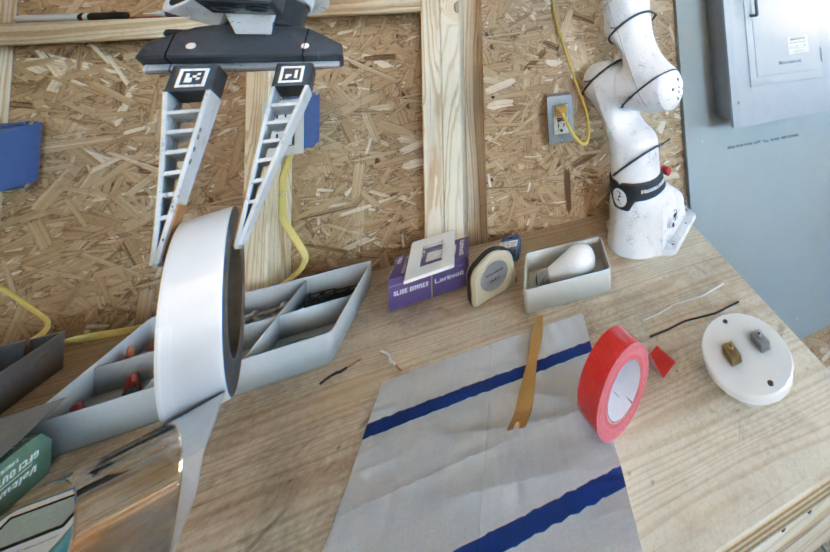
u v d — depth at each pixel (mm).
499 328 533
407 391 445
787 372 399
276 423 418
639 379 410
